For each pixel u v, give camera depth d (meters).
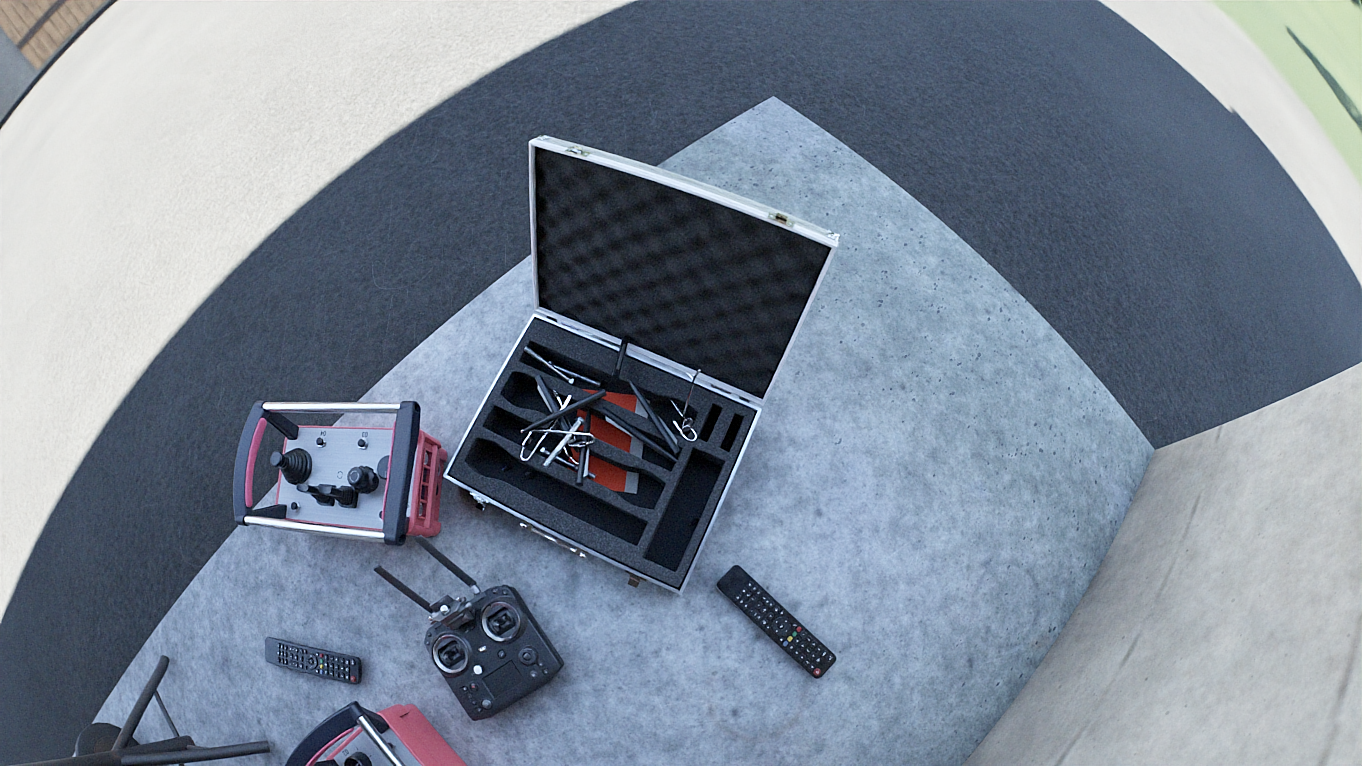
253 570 0.741
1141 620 0.558
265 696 0.672
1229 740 0.273
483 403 0.777
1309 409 0.415
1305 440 0.401
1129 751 0.400
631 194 0.609
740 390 0.787
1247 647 0.333
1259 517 0.434
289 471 0.659
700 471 0.801
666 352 0.805
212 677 0.670
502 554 0.771
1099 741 0.459
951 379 0.868
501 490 0.739
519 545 0.776
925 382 0.866
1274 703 0.246
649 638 0.738
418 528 0.688
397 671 0.707
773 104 1.070
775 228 0.571
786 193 0.984
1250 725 0.259
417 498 0.689
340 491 0.641
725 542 0.783
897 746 0.682
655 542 0.768
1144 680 0.467
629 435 0.814
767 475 0.814
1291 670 0.248
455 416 0.837
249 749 0.596
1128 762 0.388
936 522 0.792
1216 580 0.456
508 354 0.871
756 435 0.834
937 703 0.701
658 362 0.869
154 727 0.615
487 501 0.733
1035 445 0.833
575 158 0.597
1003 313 0.914
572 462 0.800
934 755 0.674
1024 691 0.691
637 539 0.768
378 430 0.714
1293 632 0.275
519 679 0.671
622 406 0.828
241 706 0.660
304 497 0.679
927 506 0.800
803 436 0.834
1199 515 0.576
